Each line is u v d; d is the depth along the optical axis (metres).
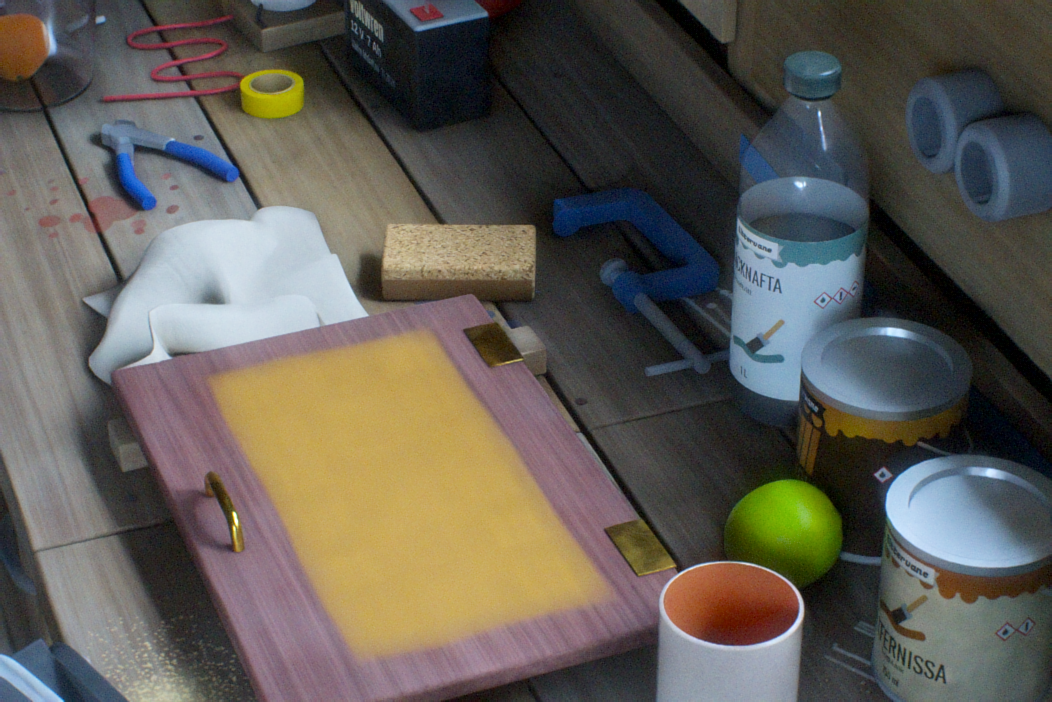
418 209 1.873
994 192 1.469
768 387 1.609
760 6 1.835
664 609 1.342
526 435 1.557
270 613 1.410
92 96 2.033
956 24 1.554
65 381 1.677
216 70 2.072
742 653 1.314
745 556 1.451
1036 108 1.481
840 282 1.567
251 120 1.996
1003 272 1.560
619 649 1.396
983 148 1.471
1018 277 1.543
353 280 1.786
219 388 1.602
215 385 1.606
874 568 1.501
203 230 1.751
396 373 1.616
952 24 1.559
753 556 1.448
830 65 1.516
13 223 1.858
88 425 1.633
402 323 1.669
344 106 2.015
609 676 1.418
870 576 1.494
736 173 1.886
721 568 1.380
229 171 1.903
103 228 1.849
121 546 1.523
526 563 1.446
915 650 1.366
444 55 1.947
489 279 1.749
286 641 1.389
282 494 1.505
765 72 1.851
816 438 1.478
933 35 1.586
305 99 2.026
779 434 1.621
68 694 0.880
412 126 1.986
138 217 1.865
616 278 1.748
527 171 1.922
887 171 1.689
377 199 1.886
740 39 1.883
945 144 1.515
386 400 1.590
